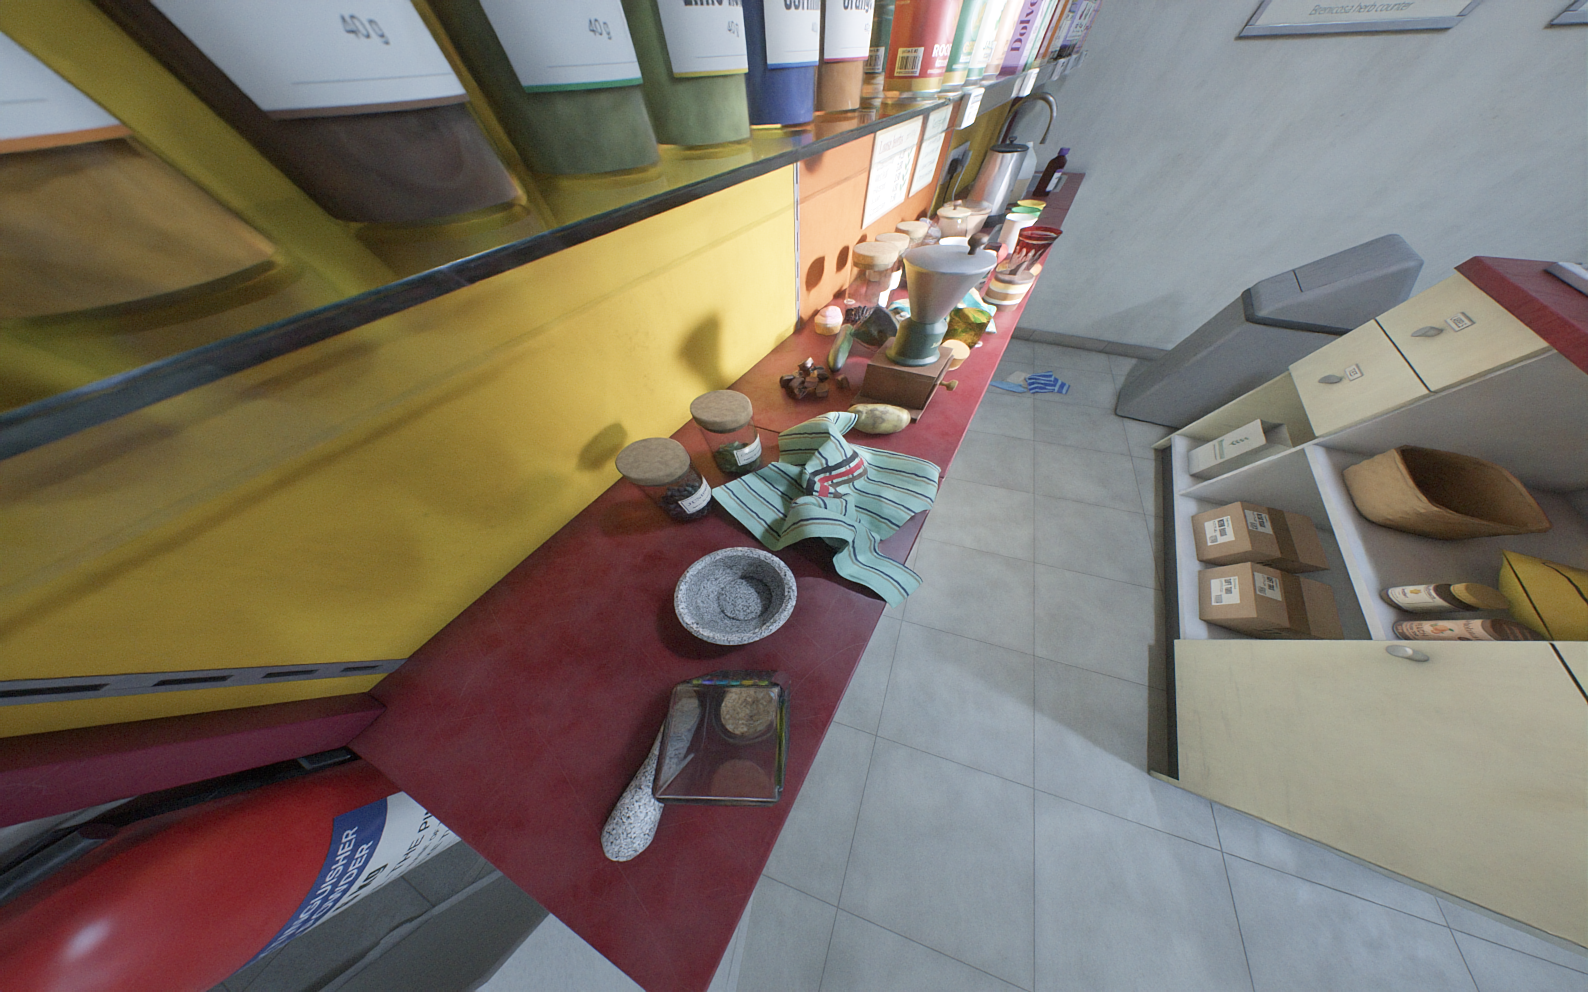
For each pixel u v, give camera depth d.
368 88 0.104
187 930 0.203
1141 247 1.646
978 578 1.262
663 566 0.411
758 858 0.261
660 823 0.274
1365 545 0.790
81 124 0.080
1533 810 0.463
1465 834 0.495
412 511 0.294
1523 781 0.478
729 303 0.512
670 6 0.169
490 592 0.397
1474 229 1.264
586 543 0.433
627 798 0.261
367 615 0.304
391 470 0.268
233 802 0.254
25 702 0.183
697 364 0.518
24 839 0.218
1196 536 1.210
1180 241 1.579
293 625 0.263
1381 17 1.011
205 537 0.207
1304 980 0.713
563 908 0.248
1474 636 0.594
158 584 0.201
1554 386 0.705
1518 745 0.494
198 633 0.224
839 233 0.695
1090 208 1.596
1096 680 1.053
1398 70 1.071
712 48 0.184
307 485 0.233
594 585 0.399
